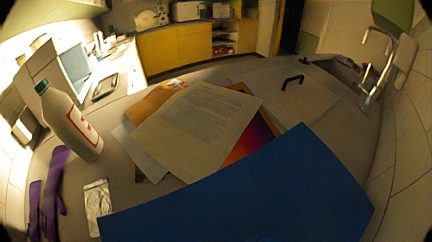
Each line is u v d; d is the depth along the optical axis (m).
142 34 1.579
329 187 0.108
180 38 1.956
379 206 0.081
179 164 0.235
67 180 0.186
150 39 1.717
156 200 0.109
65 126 0.151
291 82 0.428
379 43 0.629
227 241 0.086
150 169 0.230
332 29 1.176
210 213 0.103
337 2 0.834
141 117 0.316
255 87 0.397
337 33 1.146
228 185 0.121
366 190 0.155
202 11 1.776
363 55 0.946
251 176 0.126
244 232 0.091
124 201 0.187
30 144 0.196
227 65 0.519
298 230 0.085
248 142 0.272
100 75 0.569
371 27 0.224
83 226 0.129
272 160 0.137
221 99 0.354
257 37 2.620
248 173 0.128
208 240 0.086
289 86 0.409
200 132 0.281
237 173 0.129
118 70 0.572
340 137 0.275
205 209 0.106
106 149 0.259
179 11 1.619
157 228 0.090
